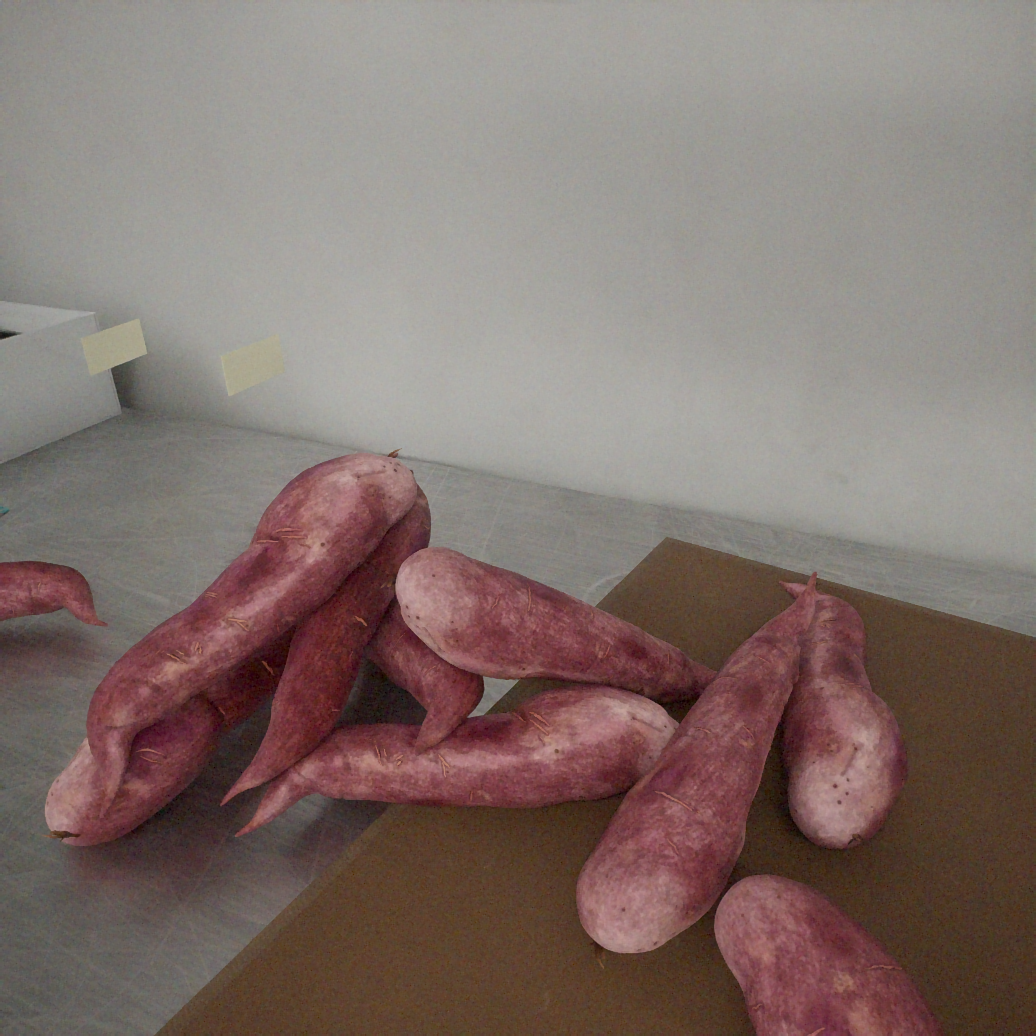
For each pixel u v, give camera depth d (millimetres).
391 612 295
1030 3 310
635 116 389
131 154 531
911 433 395
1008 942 214
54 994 212
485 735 249
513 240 442
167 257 555
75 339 541
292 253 508
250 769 246
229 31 462
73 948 223
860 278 376
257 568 253
